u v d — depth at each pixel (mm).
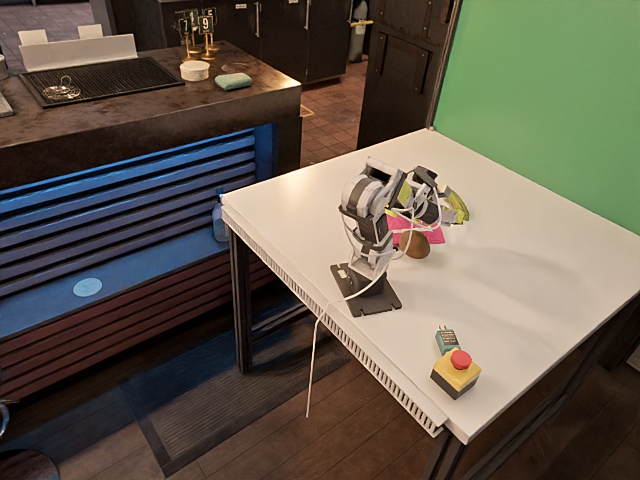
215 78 1678
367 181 930
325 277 1215
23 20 5458
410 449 1813
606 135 1434
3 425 1432
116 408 1861
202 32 1837
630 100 1355
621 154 1420
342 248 1311
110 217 1783
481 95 1718
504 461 1583
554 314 1171
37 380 1760
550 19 1449
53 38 5084
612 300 1226
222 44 2046
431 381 992
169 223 1967
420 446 1826
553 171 1601
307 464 1741
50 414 1826
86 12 5901
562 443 1882
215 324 2217
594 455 1855
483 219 1469
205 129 1607
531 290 1233
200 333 2170
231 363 2051
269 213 1414
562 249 1378
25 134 1319
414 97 2520
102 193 1693
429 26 2244
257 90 1685
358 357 1079
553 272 1295
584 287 1257
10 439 1745
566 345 1097
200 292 2036
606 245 1408
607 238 1436
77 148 1379
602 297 1232
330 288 1185
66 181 1609
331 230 1371
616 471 1814
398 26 2390
